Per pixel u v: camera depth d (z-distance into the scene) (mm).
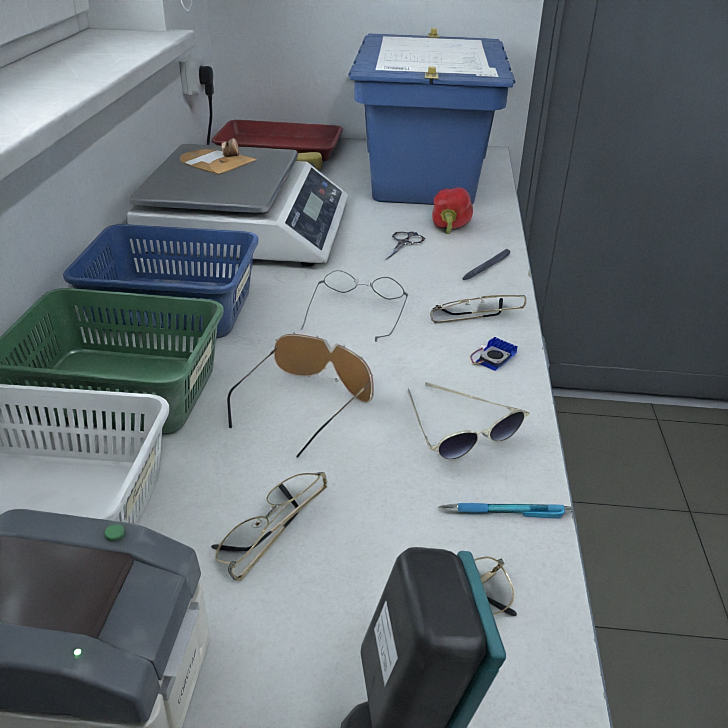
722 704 1551
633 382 2414
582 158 2041
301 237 1238
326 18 1716
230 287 1016
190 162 1369
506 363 1039
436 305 1163
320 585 714
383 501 810
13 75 1161
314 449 878
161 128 1494
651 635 1686
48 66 1215
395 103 1369
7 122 962
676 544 1915
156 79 1448
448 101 1359
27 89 1096
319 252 1244
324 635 668
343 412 938
